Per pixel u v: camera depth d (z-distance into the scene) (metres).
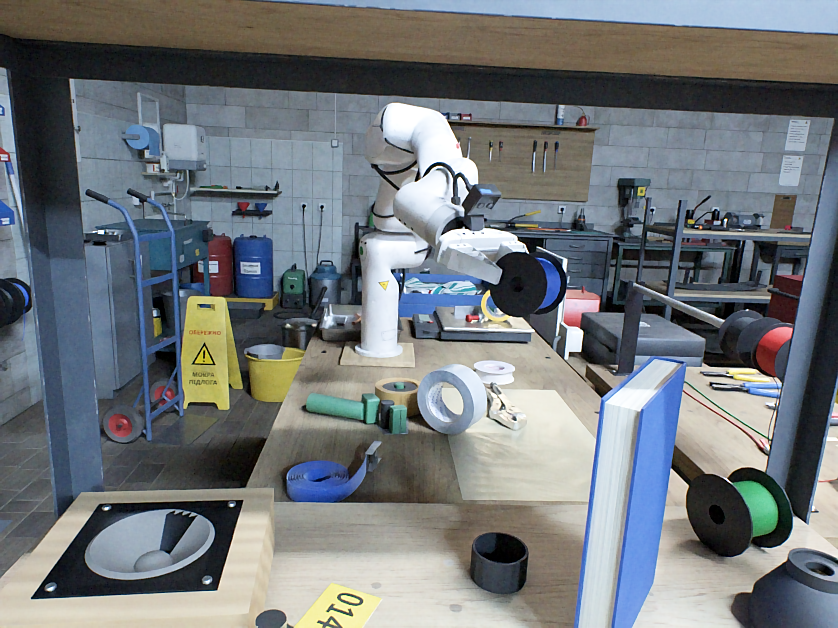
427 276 2.989
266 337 4.969
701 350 1.724
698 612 0.583
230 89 5.824
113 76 0.622
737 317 1.051
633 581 0.524
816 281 0.717
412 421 1.189
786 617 0.529
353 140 5.992
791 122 6.179
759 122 6.165
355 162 6.043
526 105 6.003
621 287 6.123
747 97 0.660
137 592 0.471
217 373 3.426
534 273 0.804
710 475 0.682
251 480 0.935
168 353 4.426
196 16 0.468
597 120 6.075
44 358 0.658
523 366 1.578
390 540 0.675
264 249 5.853
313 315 5.679
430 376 1.130
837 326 0.710
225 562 0.511
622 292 6.094
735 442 1.157
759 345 0.955
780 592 0.542
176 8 0.447
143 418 3.265
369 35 0.504
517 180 6.134
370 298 1.534
